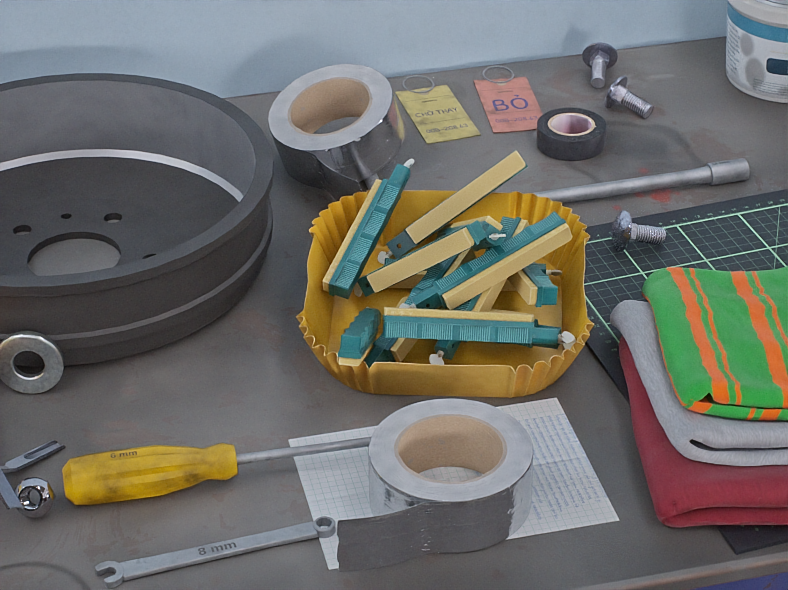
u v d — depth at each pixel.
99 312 1.285
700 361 1.226
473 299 1.295
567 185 1.508
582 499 1.198
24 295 1.264
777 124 1.583
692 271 1.351
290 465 1.229
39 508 1.177
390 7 1.636
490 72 1.664
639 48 1.698
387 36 1.651
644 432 1.219
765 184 1.506
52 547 1.168
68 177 1.510
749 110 1.603
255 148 1.405
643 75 1.656
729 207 1.472
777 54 1.586
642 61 1.678
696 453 1.178
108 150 1.527
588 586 1.134
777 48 1.583
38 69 1.592
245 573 1.147
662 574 1.142
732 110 1.604
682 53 1.689
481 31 1.669
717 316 1.287
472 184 1.374
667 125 1.584
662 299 1.291
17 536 1.177
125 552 1.164
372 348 1.294
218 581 1.142
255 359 1.324
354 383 1.285
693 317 1.278
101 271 1.274
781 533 1.165
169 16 1.594
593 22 1.690
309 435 1.254
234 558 1.158
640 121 1.590
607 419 1.264
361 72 1.527
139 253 1.425
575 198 1.479
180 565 1.149
